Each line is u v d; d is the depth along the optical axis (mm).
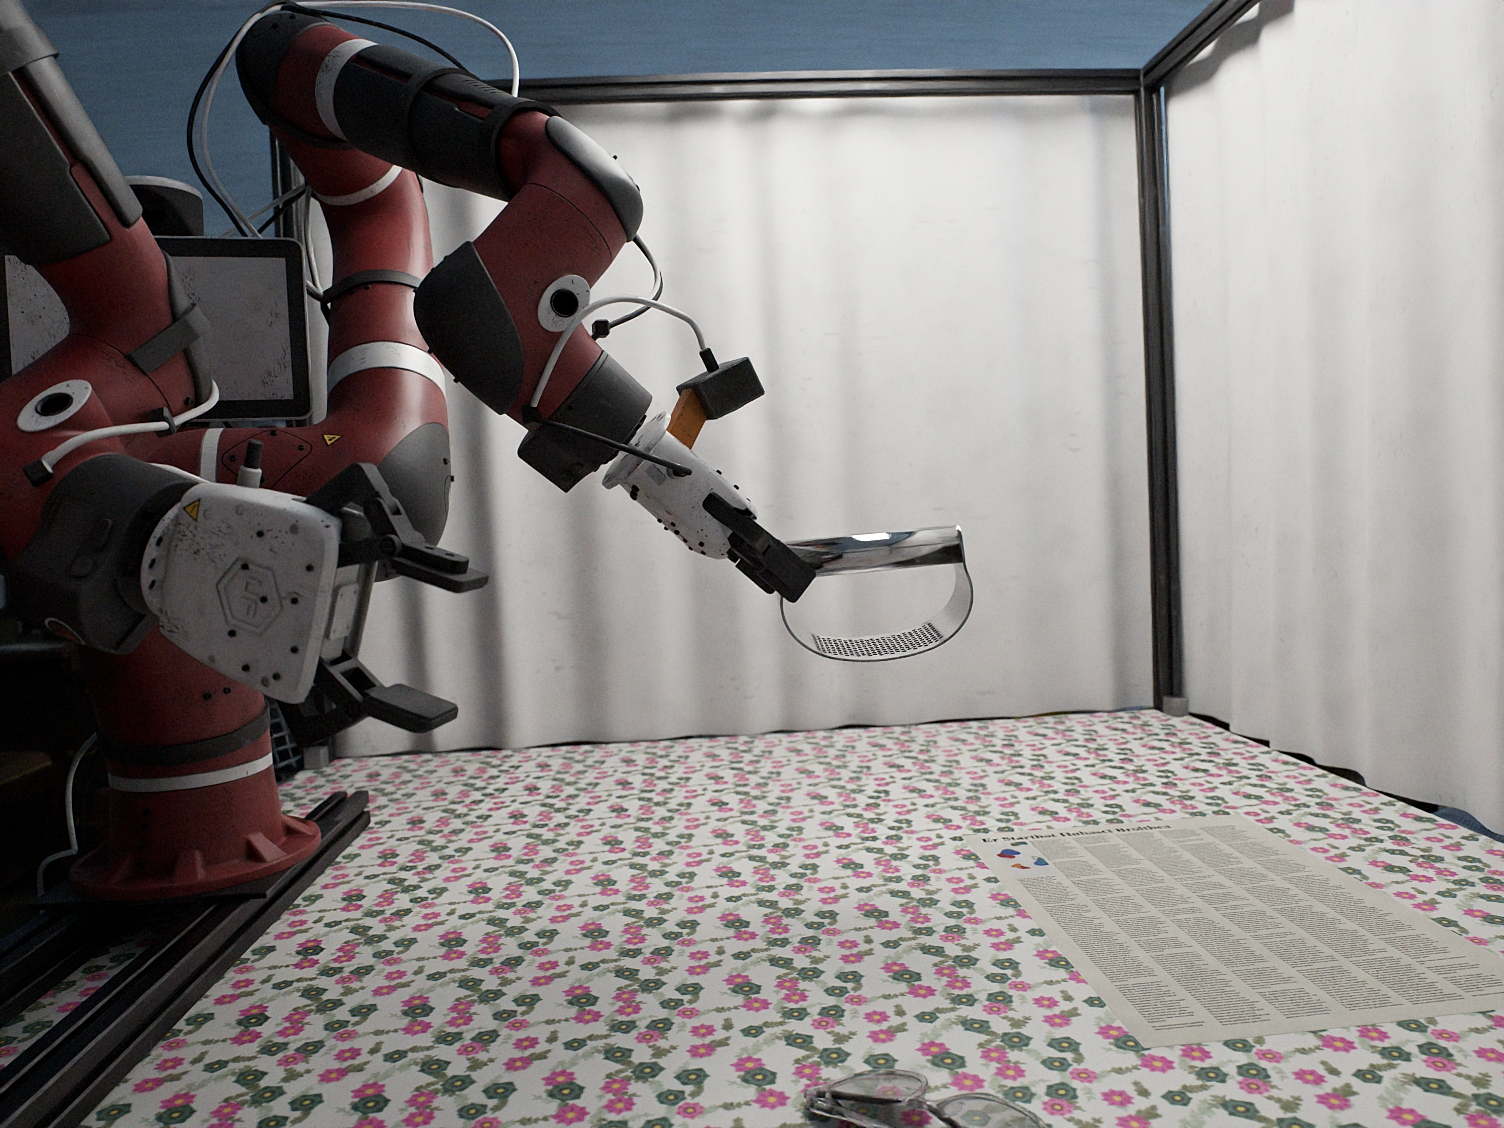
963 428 1567
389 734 1536
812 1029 672
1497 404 931
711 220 1516
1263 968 719
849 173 1531
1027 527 1578
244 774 900
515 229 723
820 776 1298
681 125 1512
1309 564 1239
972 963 756
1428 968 701
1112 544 1589
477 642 1545
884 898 889
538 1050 660
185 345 644
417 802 1260
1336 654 1206
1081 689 1610
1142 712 1570
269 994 752
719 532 771
